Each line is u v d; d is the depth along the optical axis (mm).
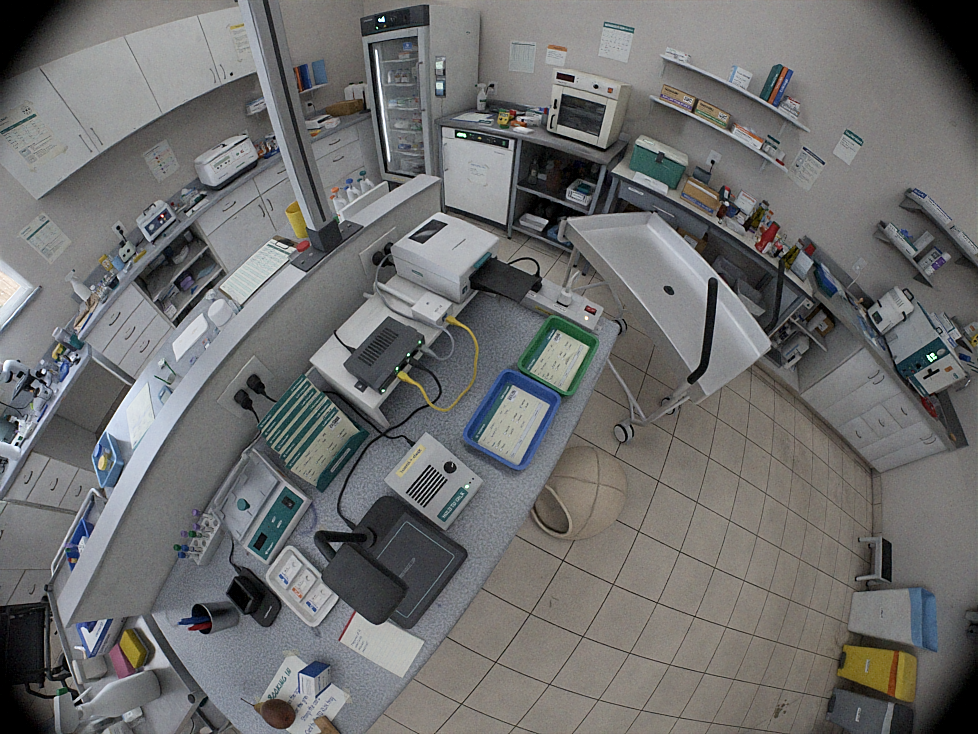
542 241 2331
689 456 1513
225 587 406
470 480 543
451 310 614
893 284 846
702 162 1454
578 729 782
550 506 1312
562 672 971
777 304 875
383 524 518
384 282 786
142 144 788
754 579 1110
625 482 1192
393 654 395
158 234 1077
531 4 1037
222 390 461
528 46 1355
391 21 1023
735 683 780
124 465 482
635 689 881
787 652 795
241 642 349
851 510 1208
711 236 1840
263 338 513
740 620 995
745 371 1825
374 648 397
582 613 1127
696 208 1307
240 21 650
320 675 322
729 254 1837
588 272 2177
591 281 2130
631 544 1289
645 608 1117
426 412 641
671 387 1729
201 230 1316
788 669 727
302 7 956
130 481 295
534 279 611
